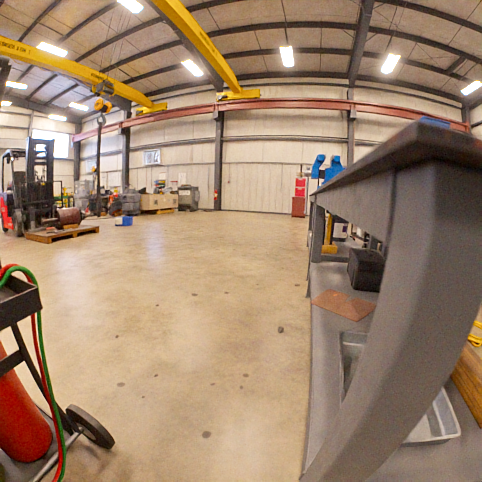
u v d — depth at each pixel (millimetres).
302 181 8429
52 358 838
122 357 981
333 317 912
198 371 959
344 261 2033
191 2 4479
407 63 5629
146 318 1378
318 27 5201
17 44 2721
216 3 4479
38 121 9384
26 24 2993
